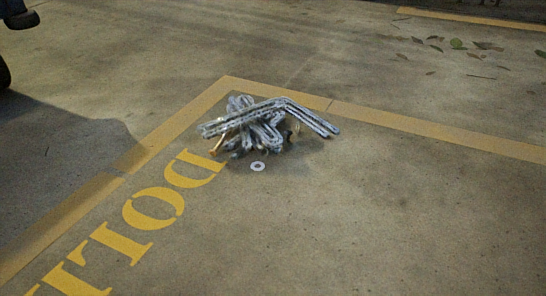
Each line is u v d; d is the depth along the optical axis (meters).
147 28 1.029
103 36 0.986
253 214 0.482
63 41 0.962
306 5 1.173
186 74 0.803
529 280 0.401
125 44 0.940
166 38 0.969
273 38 0.959
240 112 0.590
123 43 0.946
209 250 0.438
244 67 0.826
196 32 1.000
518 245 0.437
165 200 0.503
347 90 0.737
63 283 0.405
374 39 0.940
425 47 0.899
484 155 0.570
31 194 0.516
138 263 0.425
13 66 0.846
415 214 0.478
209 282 0.404
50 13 1.144
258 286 0.400
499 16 1.059
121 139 0.617
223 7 1.168
